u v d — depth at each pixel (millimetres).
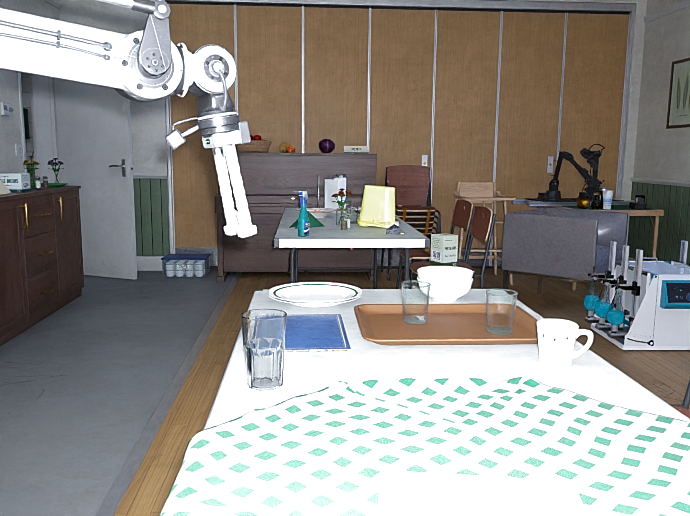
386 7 6172
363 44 6205
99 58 929
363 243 3153
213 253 6427
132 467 2388
